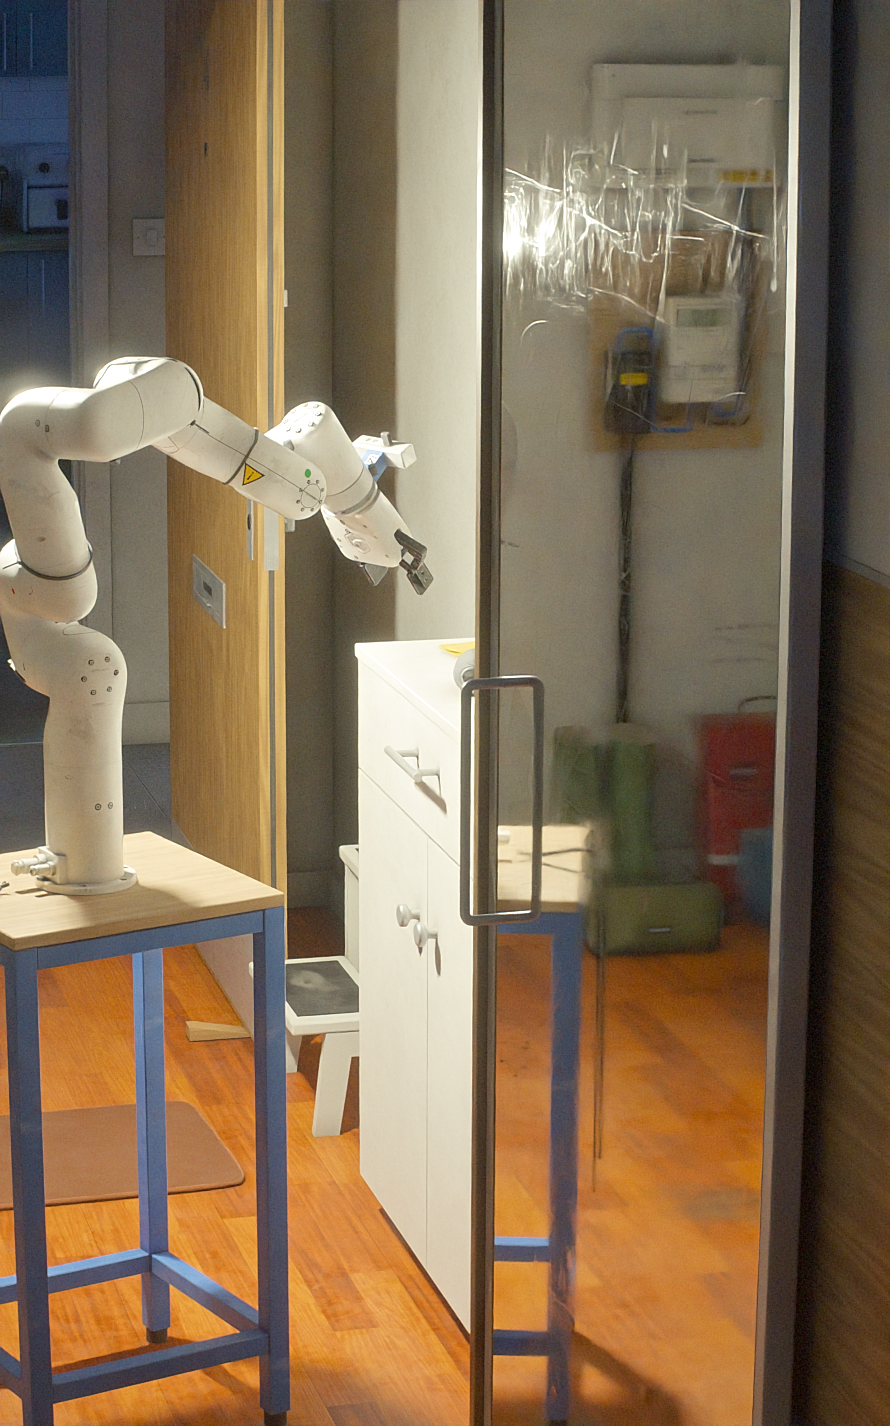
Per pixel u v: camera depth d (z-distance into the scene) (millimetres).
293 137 6175
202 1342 4073
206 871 4088
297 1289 4589
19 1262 3900
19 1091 3839
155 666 7817
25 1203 3870
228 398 5580
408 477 5753
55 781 3973
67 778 3964
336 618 6357
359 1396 4235
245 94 5318
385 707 4560
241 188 5385
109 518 7699
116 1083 5445
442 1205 4391
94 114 7491
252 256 5318
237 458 4045
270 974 4004
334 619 6374
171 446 4023
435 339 5526
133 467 7704
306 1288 4593
